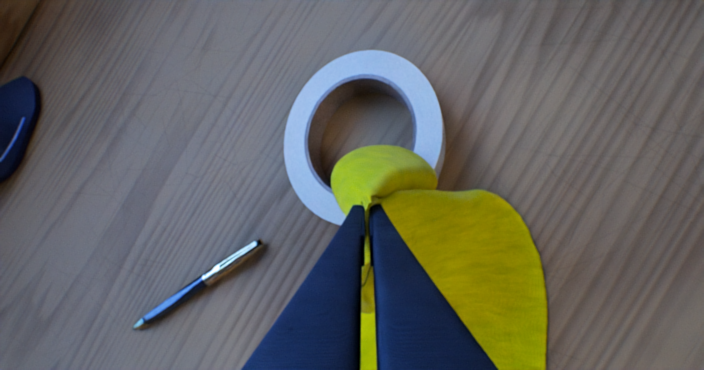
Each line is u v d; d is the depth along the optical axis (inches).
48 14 17.76
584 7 10.22
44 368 13.96
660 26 9.57
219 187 12.92
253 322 11.63
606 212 9.21
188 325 12.34
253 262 12.00
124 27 15.90
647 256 8.80
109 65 15.78
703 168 8.77
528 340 9.16
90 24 16.65
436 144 9.83
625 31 9.80
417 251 8.04
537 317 9.20
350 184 7.24
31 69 17.42
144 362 12.62
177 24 14.95
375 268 4.38
